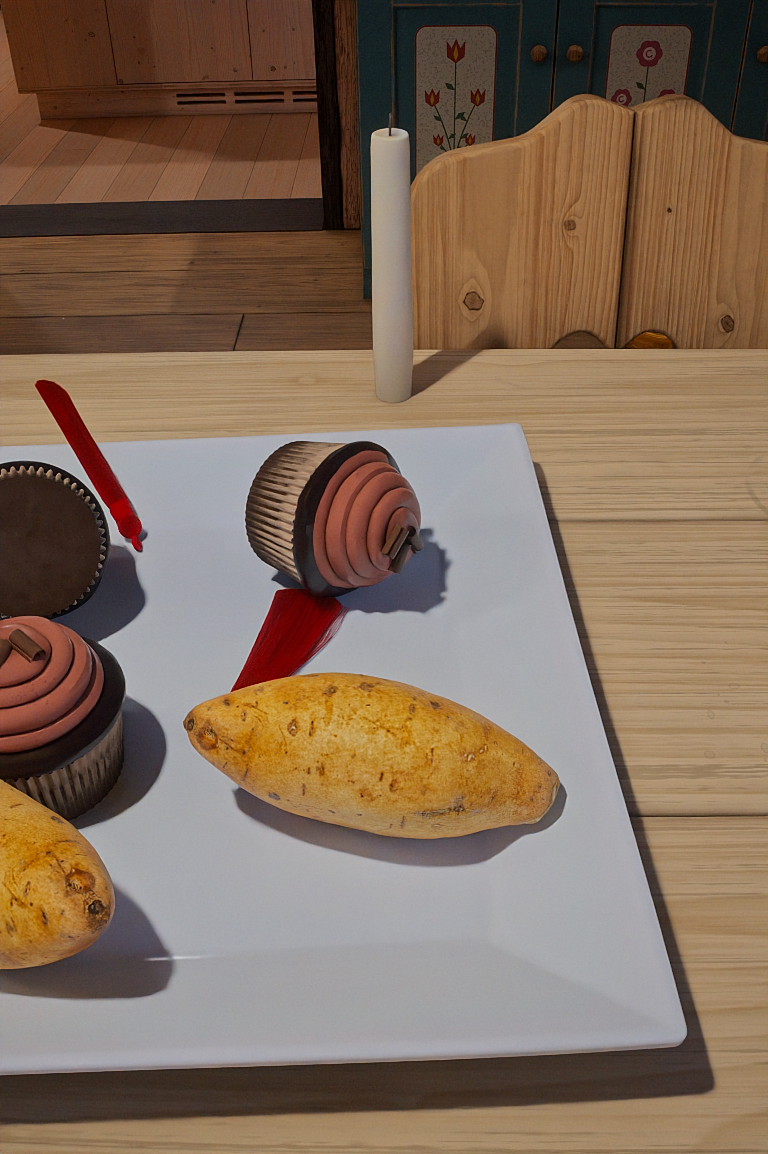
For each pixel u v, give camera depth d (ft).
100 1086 0.956
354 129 8.595
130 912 1.069
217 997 0.958
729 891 1.105
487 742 1.073
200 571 1.494
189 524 1.574
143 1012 0.938
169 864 1.114
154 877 1.102
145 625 1.409
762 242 2.049
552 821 1.100
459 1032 0.896
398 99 7.046
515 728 1.214
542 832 1.097
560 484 1.689
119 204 9.684
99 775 1.159
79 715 1.102
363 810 1.045
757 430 1.805
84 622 1.415
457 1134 0.918
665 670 1.361
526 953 1.009
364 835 1.139
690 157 1.971
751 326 2.134
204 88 11.720
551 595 1.335
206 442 1.627
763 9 6.606
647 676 1.354
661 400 1.887
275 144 10.993
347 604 1.433
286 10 11.062
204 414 1.877
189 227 9.193
